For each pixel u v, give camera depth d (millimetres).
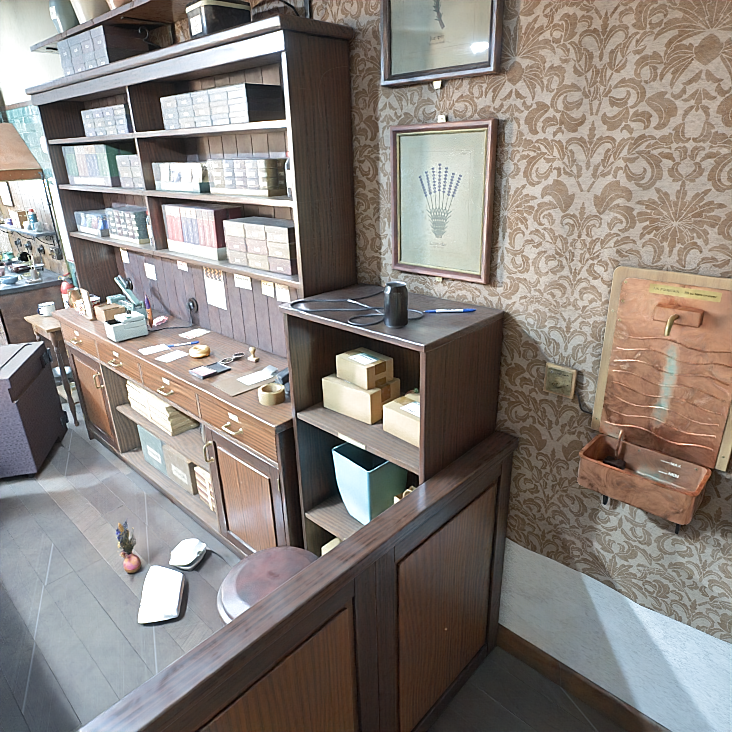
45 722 1807
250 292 2470
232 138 2226
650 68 1170
